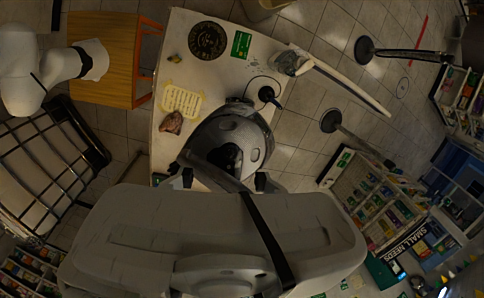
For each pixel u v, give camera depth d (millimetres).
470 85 1064
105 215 72
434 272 1893
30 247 950
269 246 66
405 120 1892
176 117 494
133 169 1342
